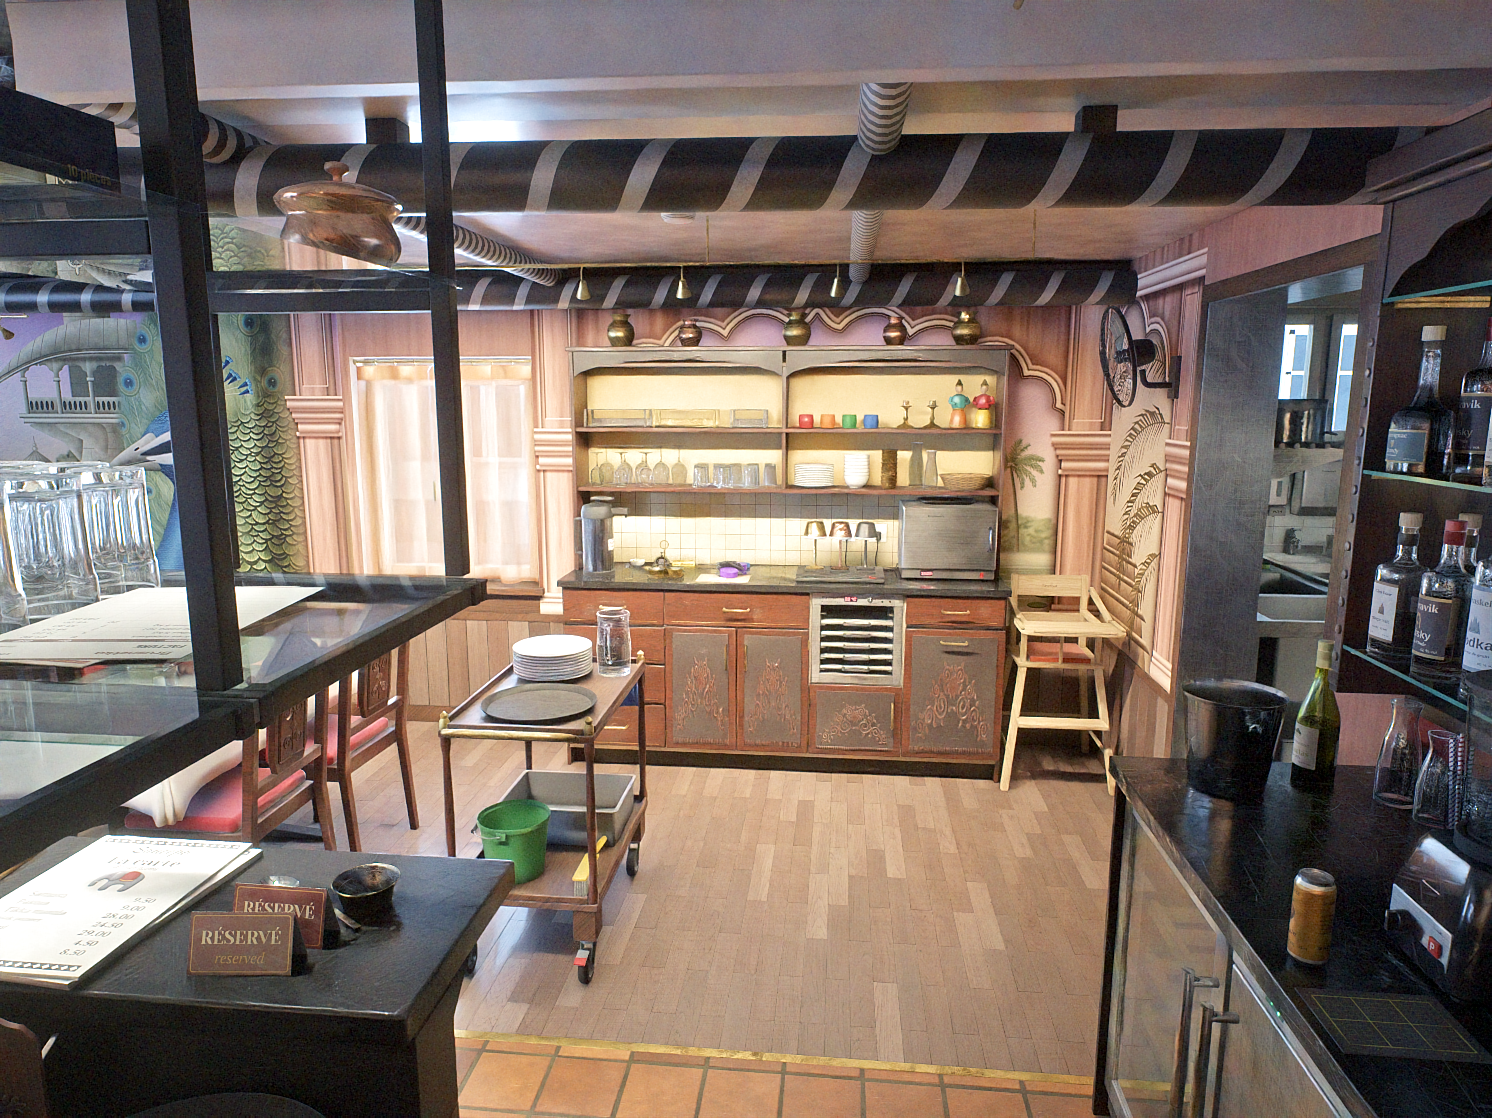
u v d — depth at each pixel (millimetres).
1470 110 1925
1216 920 1545
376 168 1996
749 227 3340
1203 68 1328
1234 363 3298
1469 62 1303
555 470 4757
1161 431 3744
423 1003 1057
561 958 2945
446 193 1118
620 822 3184
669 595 4264
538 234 3489
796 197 1977
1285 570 4652
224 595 728
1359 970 1359
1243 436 3336
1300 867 1655
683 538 4709
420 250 3882
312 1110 1038
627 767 4450
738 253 3960
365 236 1027
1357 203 1948
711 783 4267
